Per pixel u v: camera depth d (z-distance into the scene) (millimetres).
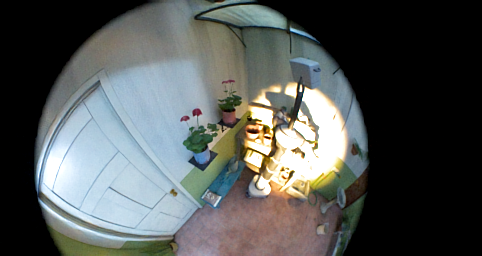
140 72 268
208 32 285
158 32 149
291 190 1281
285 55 355
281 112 728
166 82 395
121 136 394
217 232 1369
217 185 1440
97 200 352
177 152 707
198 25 204
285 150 678
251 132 1321
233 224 1393
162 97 431
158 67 311
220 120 951
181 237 1408
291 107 797
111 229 465
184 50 324
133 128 394
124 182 508
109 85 197
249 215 1413
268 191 1335
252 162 1718
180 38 246
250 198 1588
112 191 440
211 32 293
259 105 1136
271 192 1529
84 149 240
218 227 1419
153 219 878
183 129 654
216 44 403
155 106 429
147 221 803
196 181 1112
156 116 463
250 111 1421
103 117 272
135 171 552
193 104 611
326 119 455
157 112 456
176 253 1220
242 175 1903
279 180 1396
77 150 203
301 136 481
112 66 149
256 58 660
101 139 310
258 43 440
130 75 243
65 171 145
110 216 457
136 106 353
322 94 317
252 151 1811
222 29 296
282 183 1363
